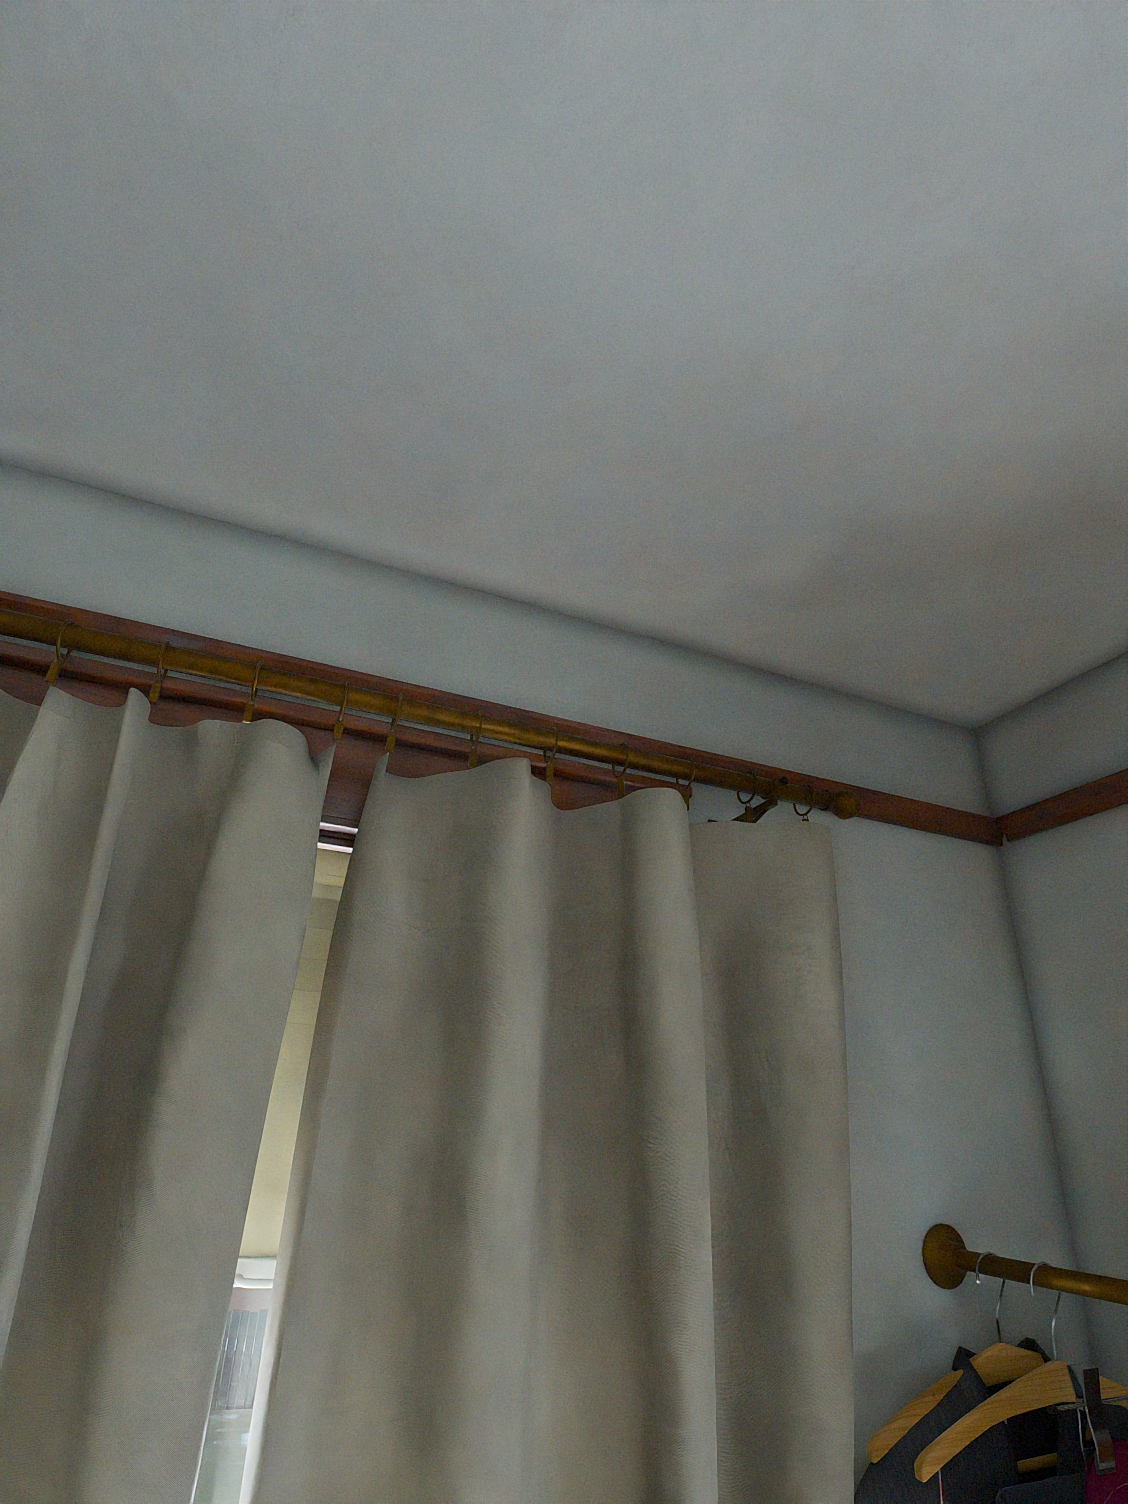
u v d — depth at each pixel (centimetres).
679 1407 63.3
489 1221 63.1
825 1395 68.9
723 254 67.2
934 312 70.9
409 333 75.9
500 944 73.1
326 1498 59.4
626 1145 78.8
